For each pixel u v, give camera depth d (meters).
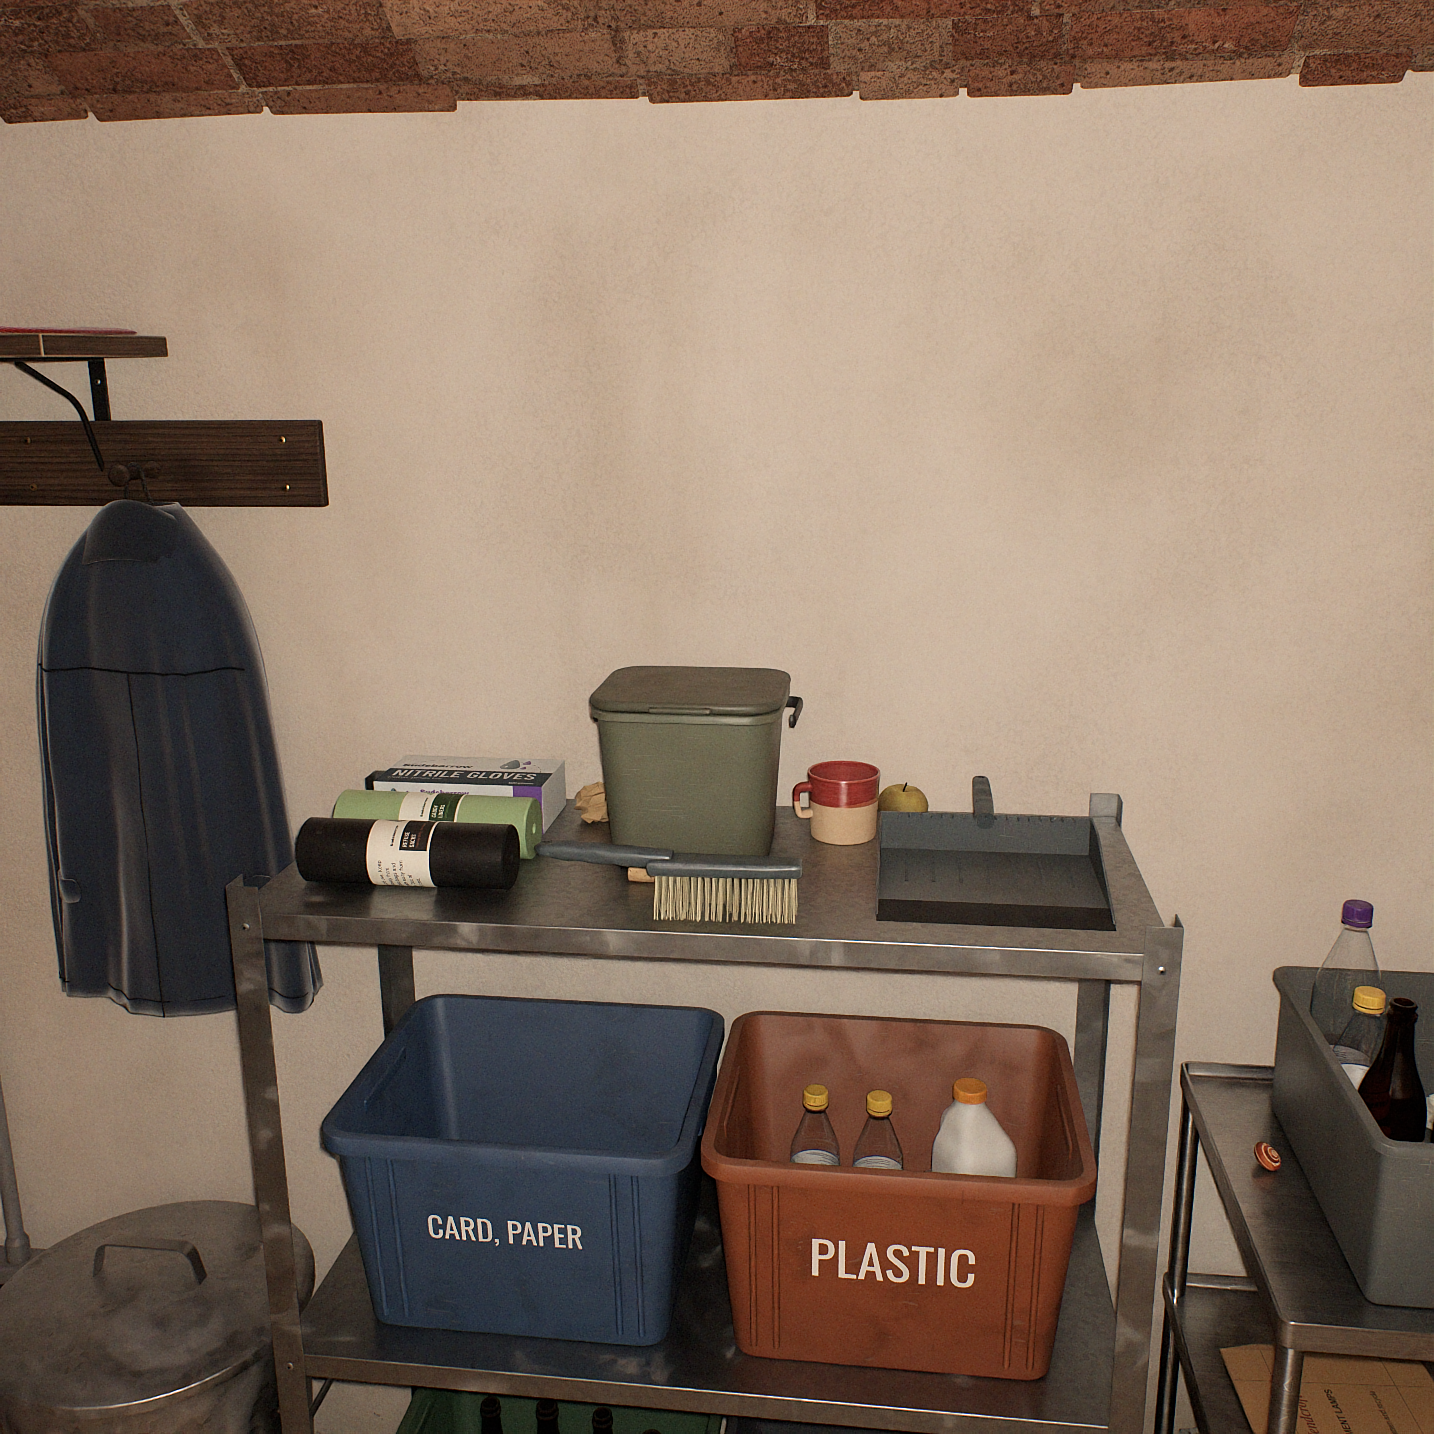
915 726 1.756
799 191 1.615
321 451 1.755
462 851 1.492
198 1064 2.026
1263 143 1.537
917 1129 1.830
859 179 1.603
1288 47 1.482
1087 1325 1.636
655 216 1.644
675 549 1.740
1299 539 1.637
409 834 1.507
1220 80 1.526
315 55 1.585
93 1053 2.046
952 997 1.841
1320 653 1.666
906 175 1.595
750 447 1.696
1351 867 1.726
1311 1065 1.528
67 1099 2.073
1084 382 1.625
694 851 1.563
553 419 1.720
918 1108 1.825
